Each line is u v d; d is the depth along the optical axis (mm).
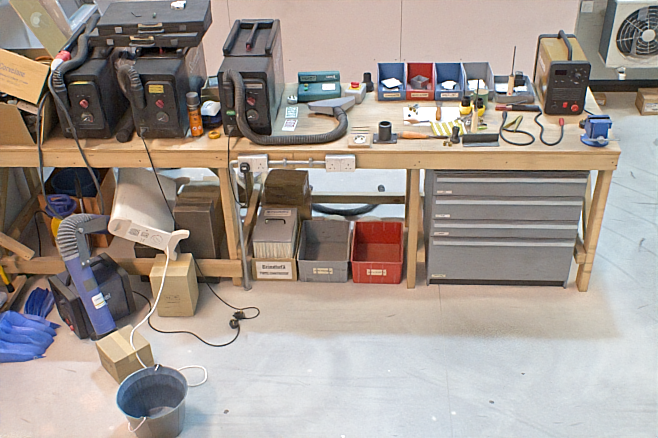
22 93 3748
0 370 3913
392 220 4900
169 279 4054
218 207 4652
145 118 3864
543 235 4061
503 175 3855
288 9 5265
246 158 3798
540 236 4066
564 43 4046
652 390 3652
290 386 3753
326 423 3555
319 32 5347
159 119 3815
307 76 4293
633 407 3570
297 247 4434
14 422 3625
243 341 4027
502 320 4091
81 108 3815
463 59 5390
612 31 5568
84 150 3882
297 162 3811
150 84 3716
